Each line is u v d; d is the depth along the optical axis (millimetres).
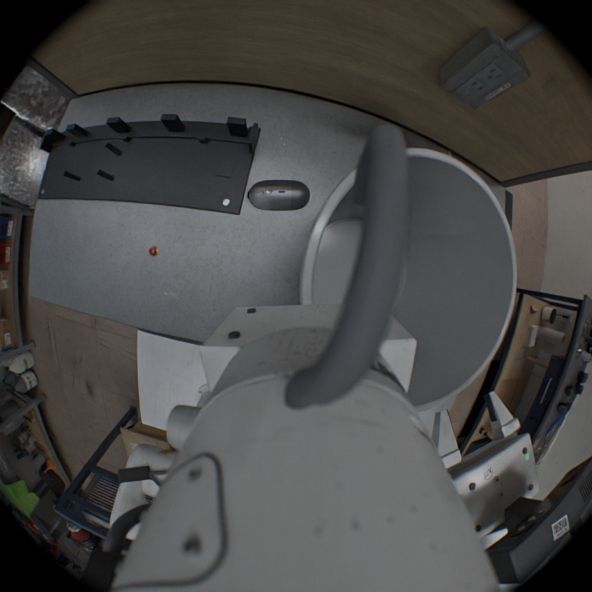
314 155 392
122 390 1277
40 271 333
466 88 194
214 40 221
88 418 1261
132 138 325
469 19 100
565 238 1381
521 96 175
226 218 390
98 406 1263
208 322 414
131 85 324
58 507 363
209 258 397
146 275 383
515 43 87
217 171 364
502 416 144
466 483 102
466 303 290
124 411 1300
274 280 419
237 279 409
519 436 124
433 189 242
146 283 385
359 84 311
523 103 186
